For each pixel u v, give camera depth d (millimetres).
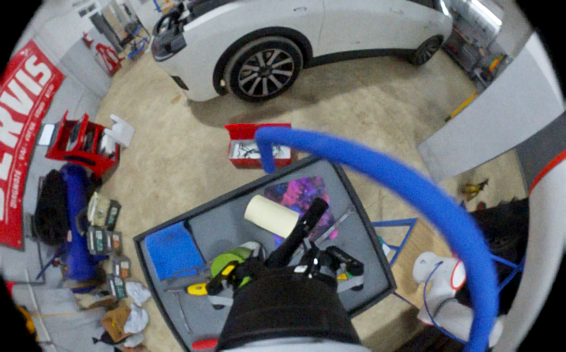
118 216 1384
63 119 701
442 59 2131
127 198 1444
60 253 543
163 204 1411
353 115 1599
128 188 1479
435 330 622
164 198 1428
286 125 1235
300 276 86
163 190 1452
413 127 1545
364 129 1547
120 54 2915
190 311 353
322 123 1578
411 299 445
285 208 403
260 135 58
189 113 1707
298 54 1223
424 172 1386
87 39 1156
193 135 1612
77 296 502
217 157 1521
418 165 1411
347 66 1842
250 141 1401
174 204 1407
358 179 1403
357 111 1613
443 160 1136
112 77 2412
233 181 1447
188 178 1475
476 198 1227
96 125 1258
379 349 870
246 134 1345
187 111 1719
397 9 841
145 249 410
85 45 1217
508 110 300
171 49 853
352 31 1106
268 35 989
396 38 1265
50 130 594
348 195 441
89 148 1167
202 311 355
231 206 444
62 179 858
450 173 1087
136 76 2166
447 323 175
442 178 1209
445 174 1156
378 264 377
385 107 1628
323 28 1015
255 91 1518
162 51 945
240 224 429
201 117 1675
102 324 698
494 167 1314
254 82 1404
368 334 960
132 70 2292
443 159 1133
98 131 1345
